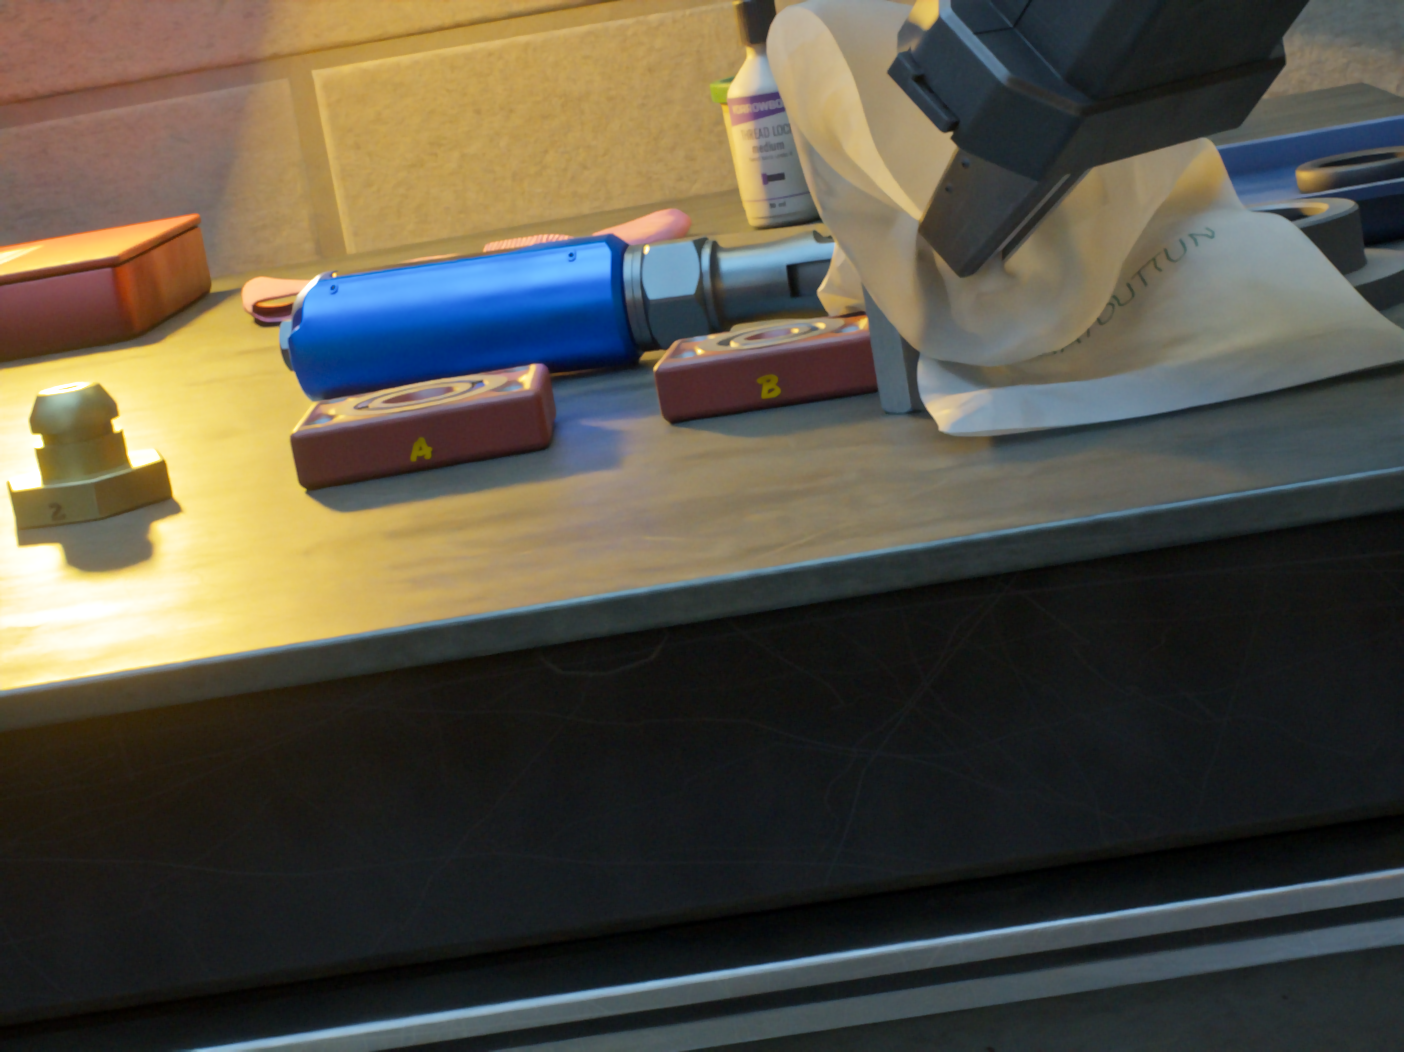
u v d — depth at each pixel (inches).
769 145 54.11
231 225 66.11
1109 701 27.51
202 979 28.41
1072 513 26.94
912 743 27.66
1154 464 28.40
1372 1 64.07
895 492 29.23
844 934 28.73
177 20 65.25
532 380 35.79
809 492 29.97
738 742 27.74
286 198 65.94
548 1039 28.56
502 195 65.68
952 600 27.39
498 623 27.13
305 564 30.86
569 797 27.91
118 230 60.27
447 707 27.79
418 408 35.19
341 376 40.89
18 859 28.26
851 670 27.56
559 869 28.05
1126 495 27.28
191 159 65.87
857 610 27.45
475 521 31.56
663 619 27.06
